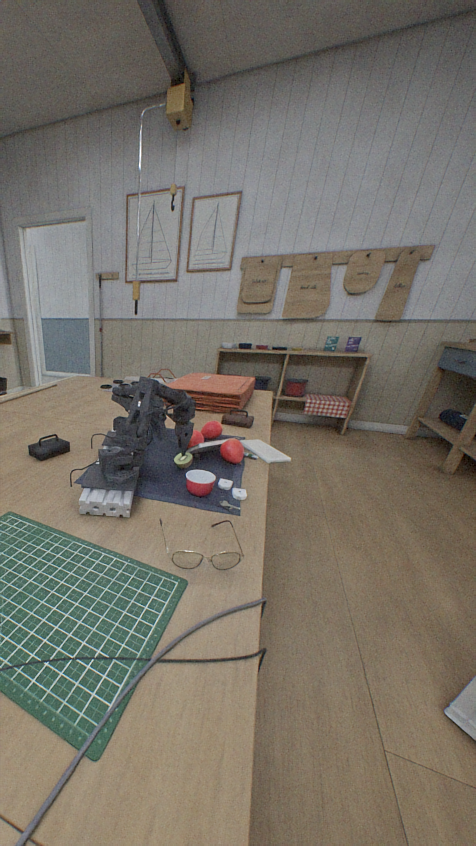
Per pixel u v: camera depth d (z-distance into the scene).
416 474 2.357
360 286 2.827
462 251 2.537
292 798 0.760
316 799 0.758
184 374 3.833
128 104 3.008
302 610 1.251
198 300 3.445
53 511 0.765
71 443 1.182
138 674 0.409
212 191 3.018
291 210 2.848
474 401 2.873
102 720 0.362
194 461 1.034
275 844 0.693
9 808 0.301
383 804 0.751
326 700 0.956
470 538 1.668
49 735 0.354
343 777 0.795
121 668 0.419
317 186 2.719
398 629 1.176
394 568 1.464
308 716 0.917
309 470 2.412
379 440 3.018
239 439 1.222
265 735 0.875
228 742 0.349
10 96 2.920
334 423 3.393
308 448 2.823
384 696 0.966
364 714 0.922
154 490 0.859
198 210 3.110
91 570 0.582
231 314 3.373
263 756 0.833
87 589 0.541
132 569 0.585
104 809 0.301
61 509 0.773
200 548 0.644
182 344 3.701
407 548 1.593
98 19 2.165
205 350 3.625
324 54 2.414
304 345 3.222
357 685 0.995
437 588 1.356
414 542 1.636
